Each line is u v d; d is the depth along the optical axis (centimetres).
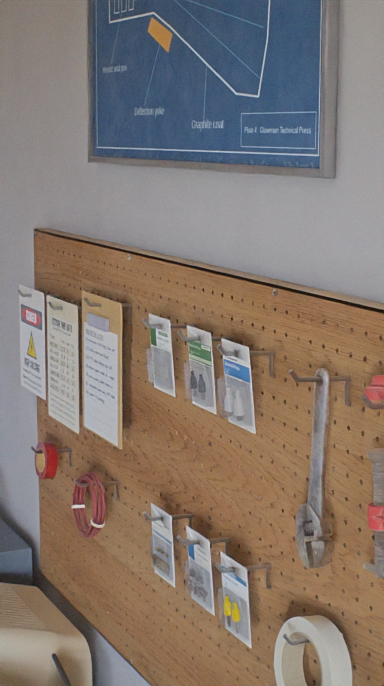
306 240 128.9
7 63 218.9
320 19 121.4
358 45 117.1
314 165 124.7
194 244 153.8
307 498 127.6
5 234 227.8
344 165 121.0
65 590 203.5
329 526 117.6
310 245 128.2
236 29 137.6
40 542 214.1
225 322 141.8
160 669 168.2
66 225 196.7
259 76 133.6
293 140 128.1
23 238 217.9
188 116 150.7
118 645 182.5
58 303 180.2
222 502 146.2
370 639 118.5
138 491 170.4
